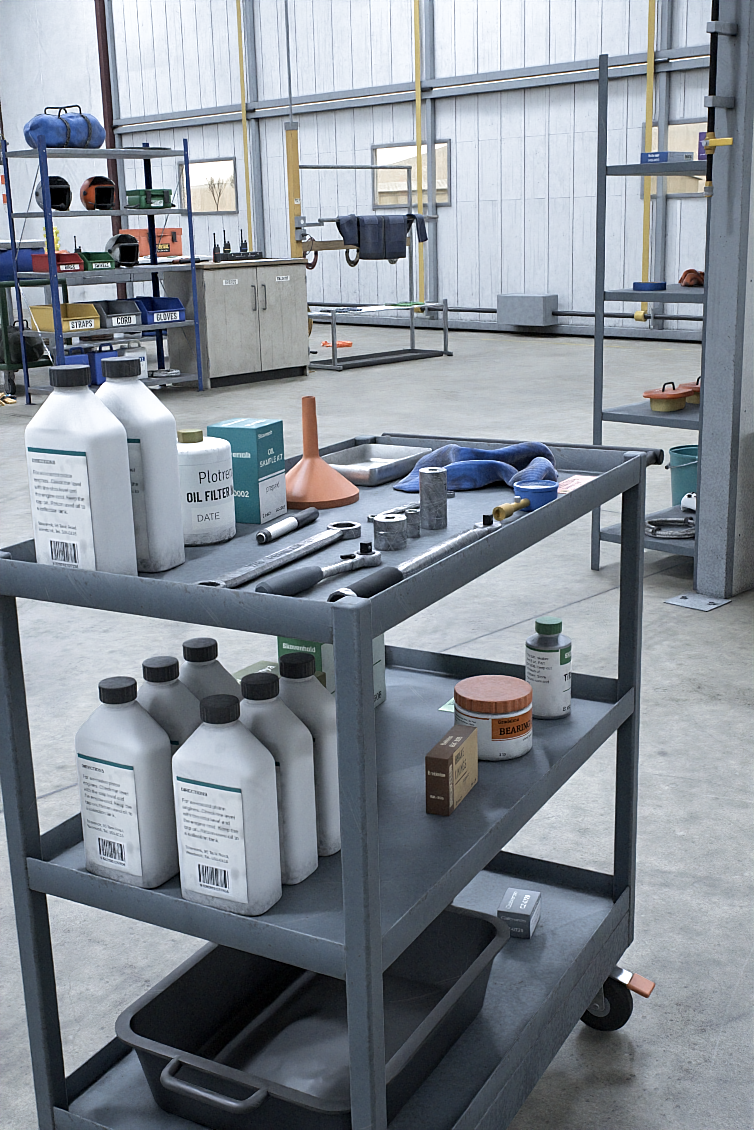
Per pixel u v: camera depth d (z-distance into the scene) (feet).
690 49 38.068
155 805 4.646
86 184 30.028
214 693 4.999
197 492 4.922
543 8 41.620
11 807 4.699
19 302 30.074
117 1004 6.995
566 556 15.788
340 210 49.820
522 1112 6.060
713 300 13.219
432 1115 5.068
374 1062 4.168
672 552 14.357
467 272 46.028
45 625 13.679
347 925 4.067
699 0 37.843
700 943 7.407
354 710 3.855
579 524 17.377
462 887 4.663
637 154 40.298
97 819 4.734
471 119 44.538
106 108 58.109
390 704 6.422
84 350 32.037
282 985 5.940
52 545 4.447
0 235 66.122
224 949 5.661
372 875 4.021
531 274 44.079
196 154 55.143
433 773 5.182
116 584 4.202
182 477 4.904
